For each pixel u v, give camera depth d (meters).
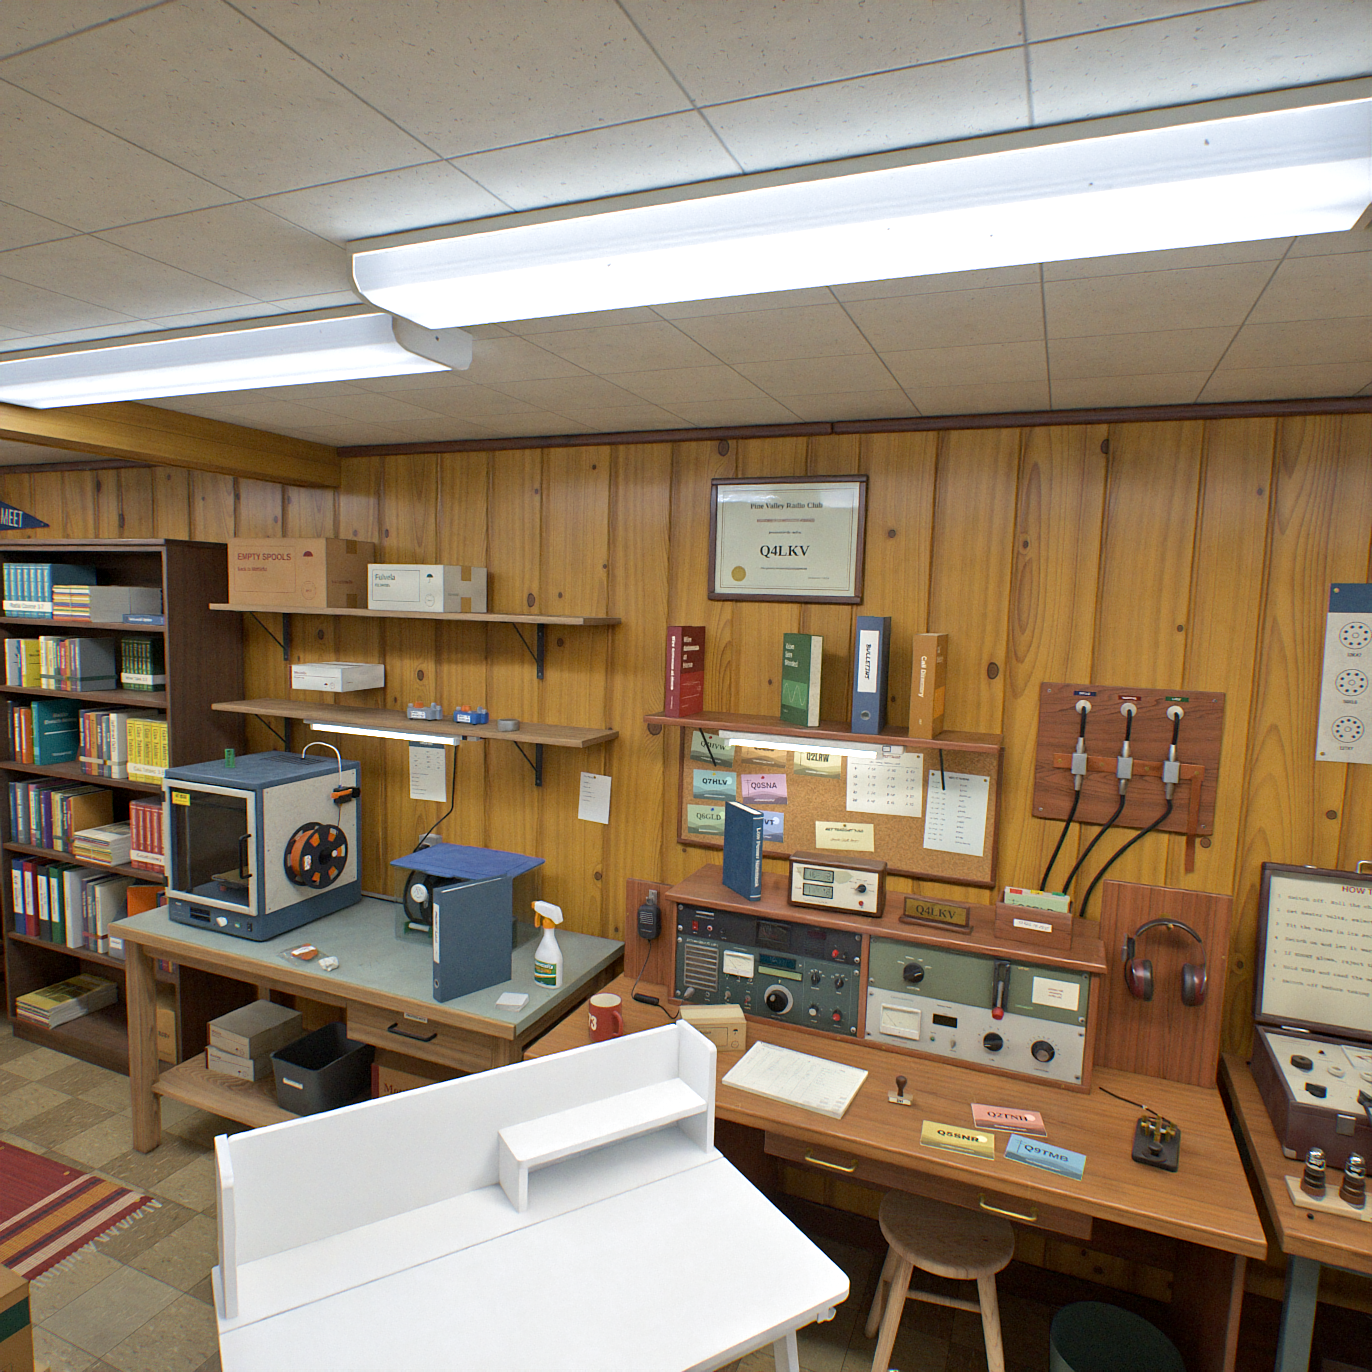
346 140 0.961
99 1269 2.362
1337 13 0.707
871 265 1.084
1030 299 1.395
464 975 2.360
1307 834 2.045
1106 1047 2.098
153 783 3.137
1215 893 1.993
